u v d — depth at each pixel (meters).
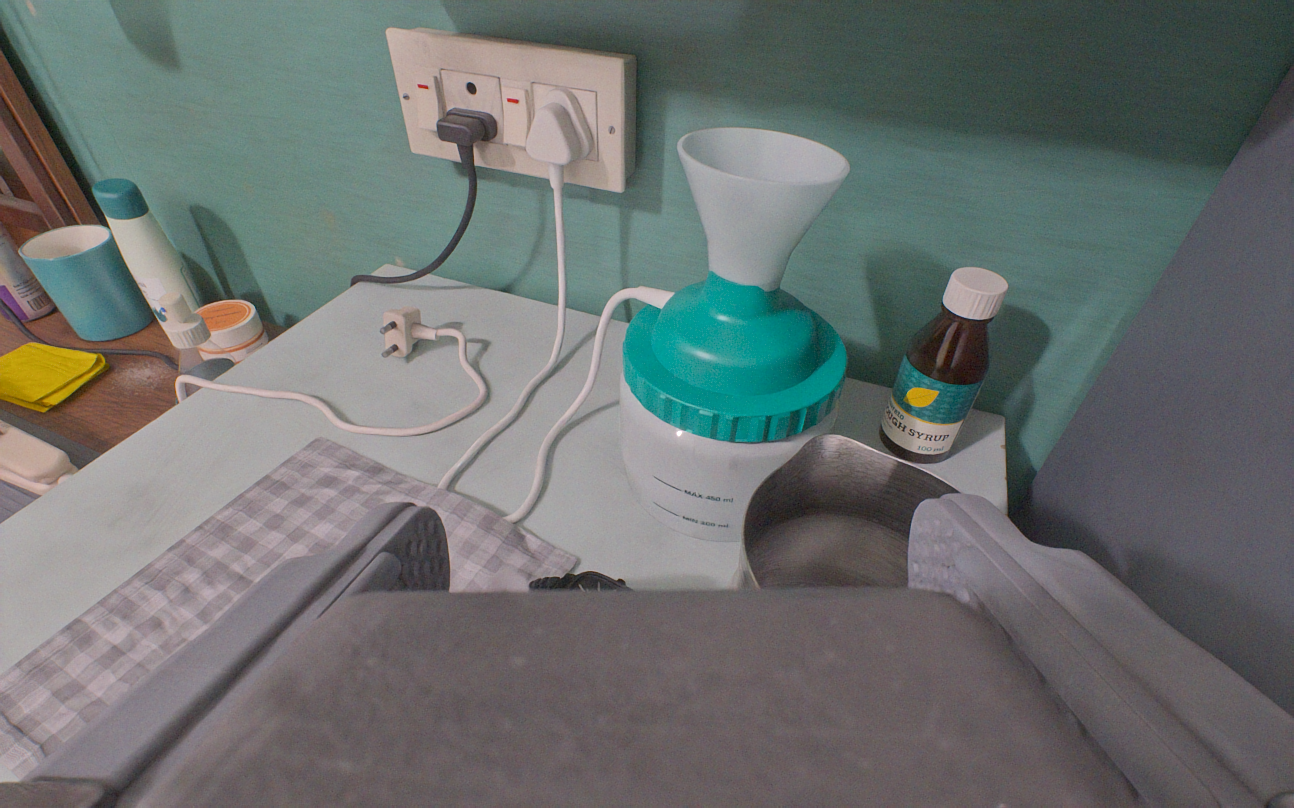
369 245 0.616
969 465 0.421
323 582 0.092
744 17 0.381
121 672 0.301
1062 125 0.356
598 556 0.359
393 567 0.101
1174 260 0.350
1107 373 0.395
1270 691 0.204
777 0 0.370
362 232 0.609
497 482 0.398
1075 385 0.443
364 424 0.434
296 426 0.431
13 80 0.631
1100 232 0.381
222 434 0.423
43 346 0.664
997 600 0.087
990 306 0.349
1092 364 0.430
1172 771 0.058
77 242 0.687
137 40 0.567
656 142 0.448
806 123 0.404
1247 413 0.253
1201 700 0.064
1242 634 0.222
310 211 0.618
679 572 0.352
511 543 0.361
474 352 0.499
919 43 0.357
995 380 0.463
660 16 0.398
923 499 0.214
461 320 0.532
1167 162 0.349
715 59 0.401
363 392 0.459
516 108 0.430
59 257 0.628
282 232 0.651
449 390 0.463
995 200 0.391
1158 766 0.058
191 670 0.074
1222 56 0.315
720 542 0.369
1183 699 0.064
